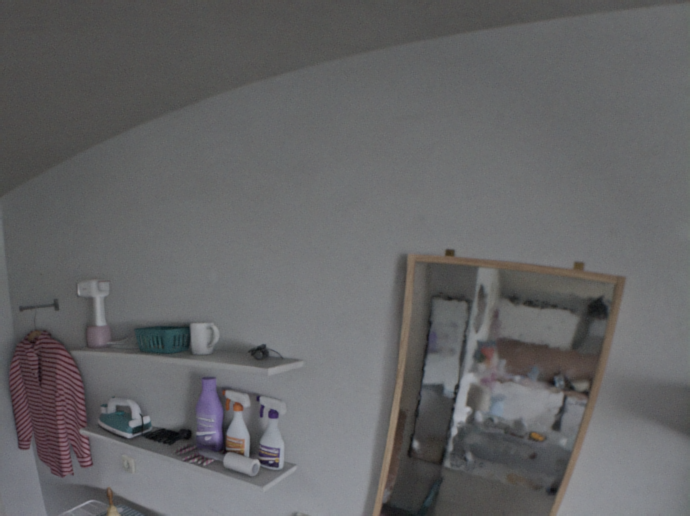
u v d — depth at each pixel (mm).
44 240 1710
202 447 1412
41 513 2731
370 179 817
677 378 553
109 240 1450
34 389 1936
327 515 1295
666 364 561
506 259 706
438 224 768
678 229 461
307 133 852
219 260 1190
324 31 611
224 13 571
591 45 415
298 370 1172
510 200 647
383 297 928
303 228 982
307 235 984
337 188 877
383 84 686
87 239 1525
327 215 925
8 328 2155
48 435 2001
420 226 796
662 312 534
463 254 762
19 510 2585
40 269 1810
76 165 1399
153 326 1478
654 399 597
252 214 1055
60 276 1728
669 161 425
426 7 486
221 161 1035
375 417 1071
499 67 531
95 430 1656
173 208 1212
